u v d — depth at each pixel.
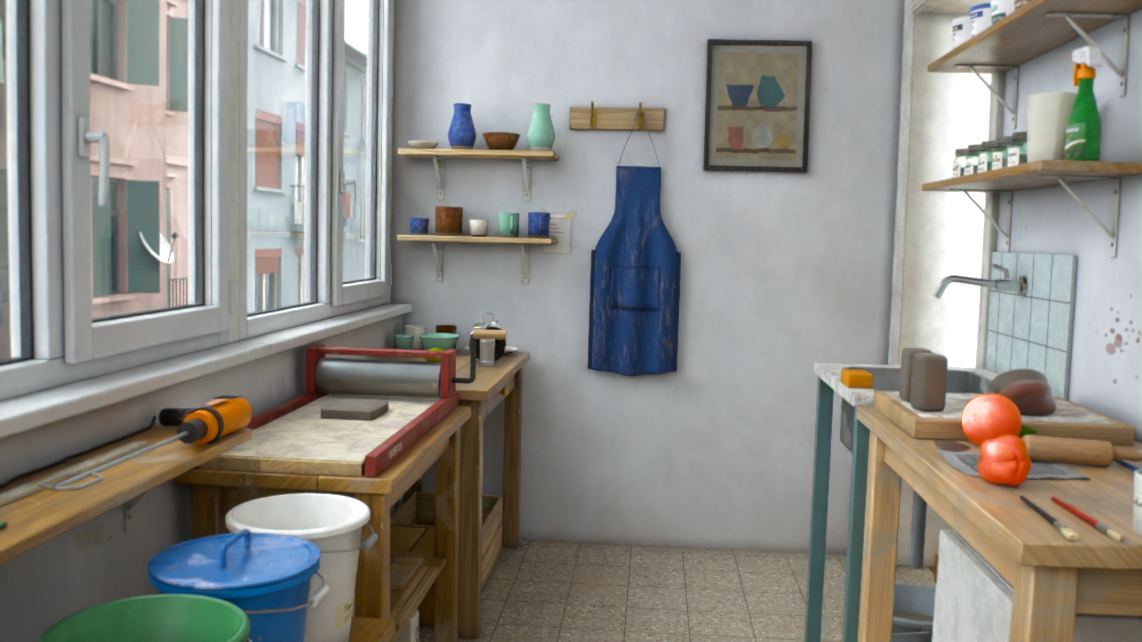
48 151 1.640
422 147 3.675
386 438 2.197
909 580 3.522
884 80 3.660
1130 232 1.870
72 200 1.681
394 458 2.101
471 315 3.857
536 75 3.761
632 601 3.268
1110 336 1.942
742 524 3.839
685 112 3.728
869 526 2.084
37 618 1.555
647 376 3.821
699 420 3.819
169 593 1.395
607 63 3.736
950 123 3.538
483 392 2.837
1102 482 1.473
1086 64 1.847
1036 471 1.530
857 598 2.205
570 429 3.862
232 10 2.341
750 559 3.727
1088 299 2.048
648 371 3.772
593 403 3.847
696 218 3.757
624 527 3.877
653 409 3.830
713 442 3.822
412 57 3.794
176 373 1.930
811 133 3.697
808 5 3.659
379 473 1.985
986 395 1.702
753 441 3.809
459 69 3.783
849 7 3.648
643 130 3.737
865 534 2.120
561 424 3.864
